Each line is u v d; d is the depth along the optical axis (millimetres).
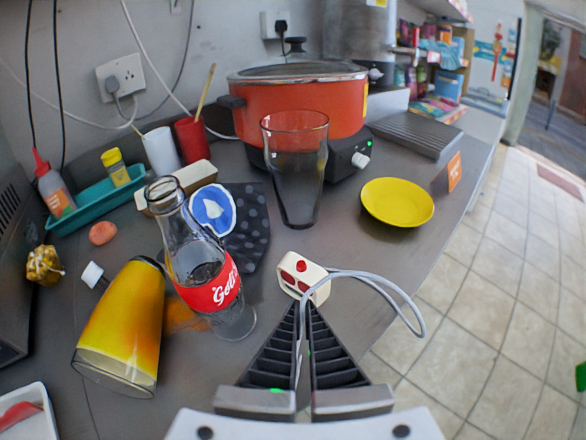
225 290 146
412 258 268
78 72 290
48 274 194
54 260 214
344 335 198
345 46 539
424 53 631
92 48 289
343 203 365
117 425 93
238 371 168
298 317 141
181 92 494
